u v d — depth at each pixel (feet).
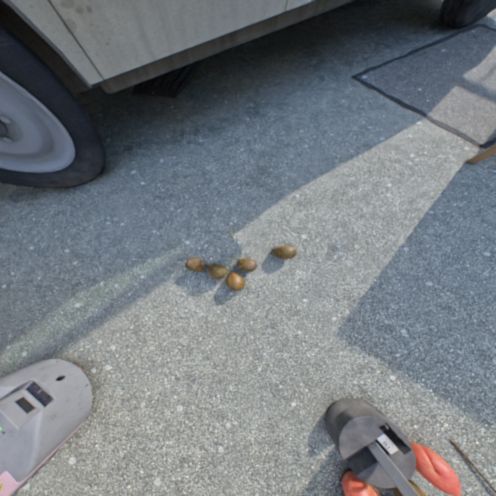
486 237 1.780
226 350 1.654
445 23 2.861
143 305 1.846
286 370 1.567
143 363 1.677
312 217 2.000
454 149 2.124
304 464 1.367
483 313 1.580
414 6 3.070
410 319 1.611
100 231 2.169
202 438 1.467
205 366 1.627
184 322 1.761
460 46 2.663
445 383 1.450
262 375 1.570
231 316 1.743
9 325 1.896
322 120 2.434
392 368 1.509
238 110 2.627
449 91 2.407
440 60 2.605
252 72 2.872
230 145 2.428
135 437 1.505
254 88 2.749
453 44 2.689
